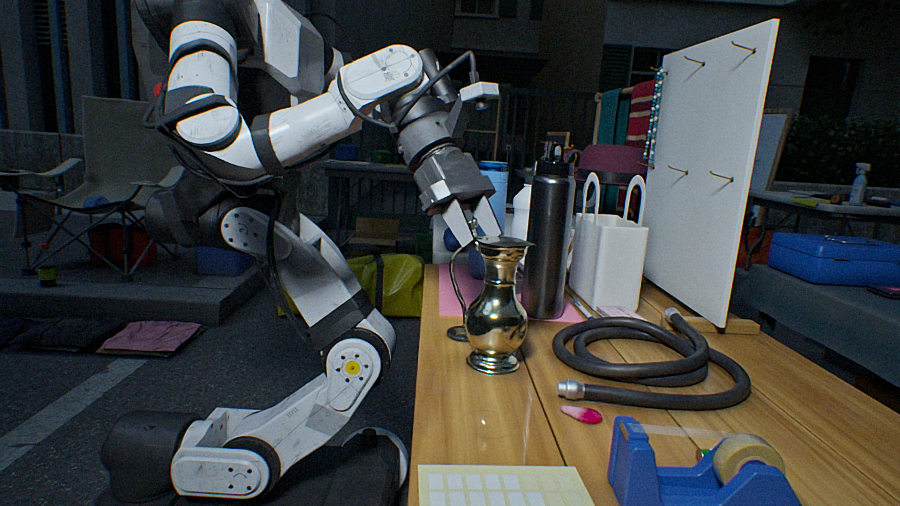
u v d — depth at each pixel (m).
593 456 0.556
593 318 0.962
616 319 0.895
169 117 0.707
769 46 0.843
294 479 1.372
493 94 0.710
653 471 0.457
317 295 1.151
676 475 0.503
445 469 0.516
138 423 1.240
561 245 0.928
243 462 1.179
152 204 1.125
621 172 1.442
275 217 1.130
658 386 0.728
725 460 0.475
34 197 2.981
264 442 1.214
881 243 1.351
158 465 1.207
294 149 0.754
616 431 0.498
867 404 0.721
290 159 0.763
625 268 1.019
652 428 0.619
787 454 0.587
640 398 0.659
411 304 3.066
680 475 0.503
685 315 1.047
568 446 0.570
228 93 0.788
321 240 1.223
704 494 0.495
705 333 0.952
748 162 0.877
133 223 3.507
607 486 0.509
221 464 1.179
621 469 0.483
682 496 0.473
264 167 0.756
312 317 1.160
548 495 0.489
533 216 0.932
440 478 0.502
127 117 3.430
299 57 1.022
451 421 0.603
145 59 1.020
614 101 2.057
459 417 0.613
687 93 1.099
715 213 0.963
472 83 0.709
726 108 0.949
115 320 2.632
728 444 0.483
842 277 1.274
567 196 0.913
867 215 3.764
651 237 1.230
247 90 1.005
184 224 1.117
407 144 0.756
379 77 0.748
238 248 1.100
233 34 0.848
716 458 0.488
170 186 3.188
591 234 1.061
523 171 4.629
